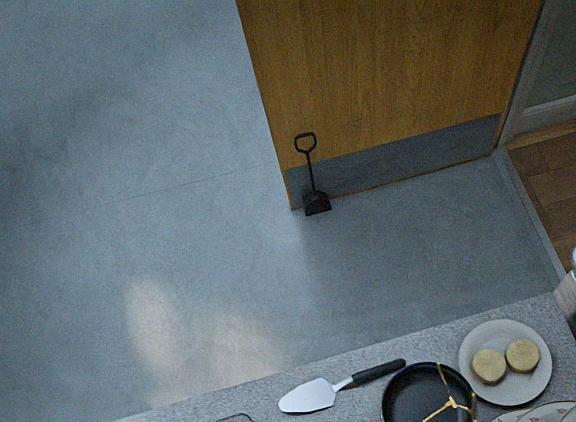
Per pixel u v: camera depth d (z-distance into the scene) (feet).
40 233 6.167
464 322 2.481
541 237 6.054
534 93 5.989
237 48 7.079
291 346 5.662
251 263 6.005
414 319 5.748
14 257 6.065
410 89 5.031
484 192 6.276
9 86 6.921
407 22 4.341
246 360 5.616
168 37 7.163
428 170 6.310
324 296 5.855
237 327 5.744
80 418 5.427
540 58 5.355
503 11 4.529
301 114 4.904
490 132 6.006
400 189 6.309
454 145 6.022
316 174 5.750
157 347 5.677
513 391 2.342
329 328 5.726
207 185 6.363
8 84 6.933
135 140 6.596
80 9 7.371
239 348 5.662
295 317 5.775
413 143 5.767
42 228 6.189
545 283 5.868
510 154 6.450
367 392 2.374
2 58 7.092
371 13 4.165
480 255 5.998
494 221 6.143
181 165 6.463
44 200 6.318
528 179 6.326
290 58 4.319
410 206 6.228
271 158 6.482
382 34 4.374
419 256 6.006
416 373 2.331
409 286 5.882
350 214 6.204
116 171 6.445
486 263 5.963
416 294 5.848
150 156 6.513
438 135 5.773
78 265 6.021
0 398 5.509
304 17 4.024
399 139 5.641
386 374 2.401
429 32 4.498
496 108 5.663
